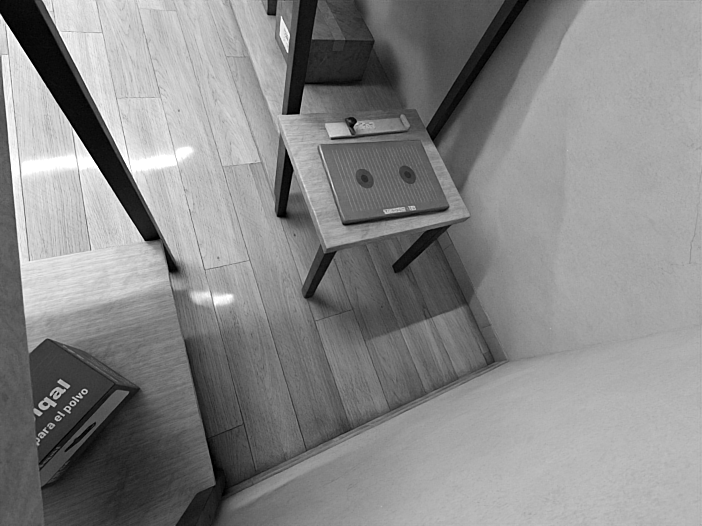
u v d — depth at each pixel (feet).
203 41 4.617
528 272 3.372
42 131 3.497
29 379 0.524
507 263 3.586
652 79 2.164
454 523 1.067
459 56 3.510
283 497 2.061
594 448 1.189
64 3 4.171
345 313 3.746
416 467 1.684
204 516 1.685
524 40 2.853
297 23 2.181
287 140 2.657
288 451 3.075
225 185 3.894
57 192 3.317
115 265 2.568
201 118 4.139
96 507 2.033
